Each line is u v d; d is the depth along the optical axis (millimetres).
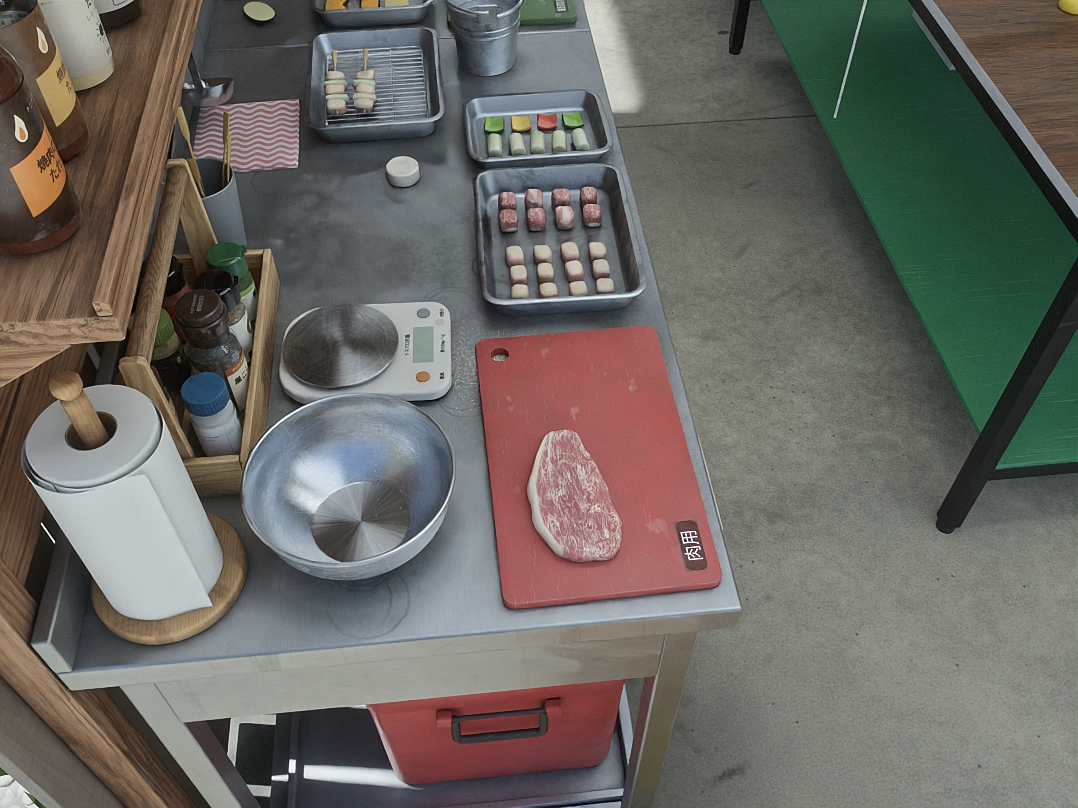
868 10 2936
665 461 1073
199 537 918
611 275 1276
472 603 976
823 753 1738
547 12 1689
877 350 2362
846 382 2297
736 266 2554
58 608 908
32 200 603
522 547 1003
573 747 1526
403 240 1326
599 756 1575
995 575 1968
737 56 3202
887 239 2271
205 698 1039
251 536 1026
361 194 1389
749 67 3160
